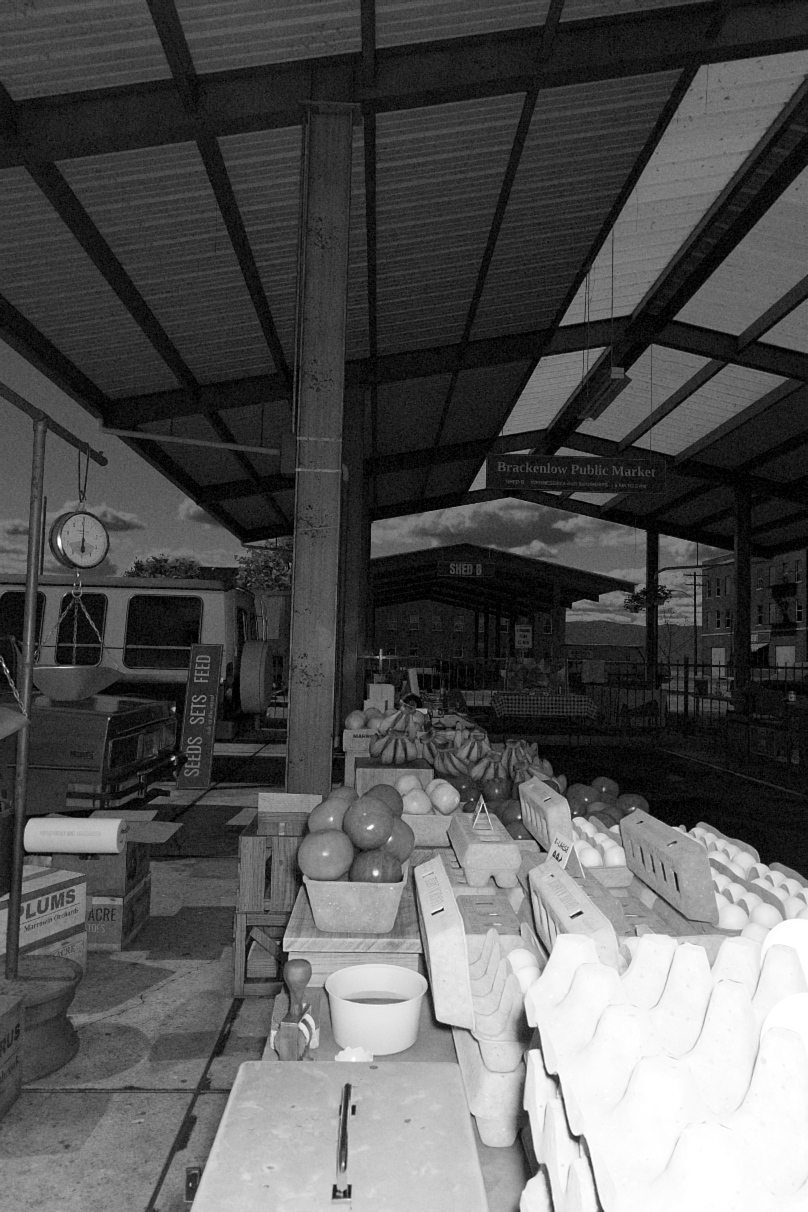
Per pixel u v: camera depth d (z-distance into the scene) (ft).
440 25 16.330
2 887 7.873
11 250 21.347
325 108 16.545
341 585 32.925
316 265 16.520
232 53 16.042
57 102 16.412
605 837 5.020
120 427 34.511
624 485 33.901
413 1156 1.971
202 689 24.491
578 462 33.872
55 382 28.354
